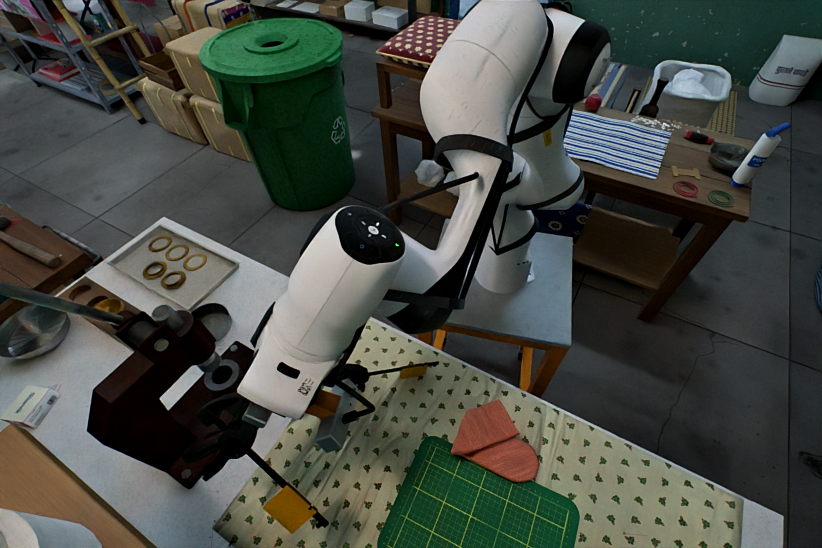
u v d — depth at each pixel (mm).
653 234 1961
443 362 879
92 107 3355
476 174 436
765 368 1744
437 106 451
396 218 2307
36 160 2894
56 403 847
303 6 4247
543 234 1228
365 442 778
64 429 812
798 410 1627
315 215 2441
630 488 715
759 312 1921
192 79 2464
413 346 906
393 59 1634
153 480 747
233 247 2293
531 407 812
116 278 1059
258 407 450
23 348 919
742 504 695
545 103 660
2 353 890
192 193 2607
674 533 672
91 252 1208
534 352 1824
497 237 963
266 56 1875
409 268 432
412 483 728
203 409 494
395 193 2162
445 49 455
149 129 3112
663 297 1750
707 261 2127
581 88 529
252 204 2522
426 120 484
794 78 2890
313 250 348
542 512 694
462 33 449
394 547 668
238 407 502
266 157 2166
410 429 791
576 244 1934
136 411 620
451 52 444
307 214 2449
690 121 2222
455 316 1052
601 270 1837
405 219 2396
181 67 2449
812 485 1458
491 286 1089
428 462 749
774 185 2491
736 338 1838
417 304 430
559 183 800
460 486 723
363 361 886
